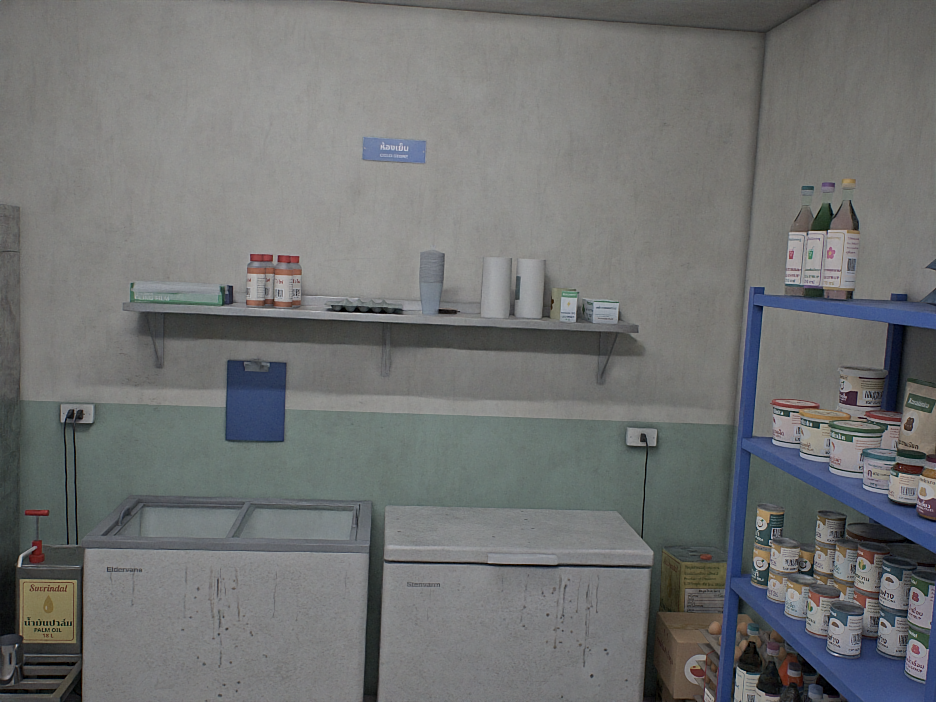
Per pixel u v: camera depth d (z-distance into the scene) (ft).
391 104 11.747
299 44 11.570
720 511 12.724
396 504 12.313
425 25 11.680
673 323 12.379
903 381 8.559
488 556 10.226
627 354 12.370
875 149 9.225
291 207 11.776
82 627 11.118
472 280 12.080
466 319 11.132
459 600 10.375
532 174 12.000
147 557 10.014
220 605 10.142
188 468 12.019
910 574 6.932
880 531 8.436
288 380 12.010
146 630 10.099
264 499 11.859
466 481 12.364
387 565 10.276
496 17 11.746
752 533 11.832
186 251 11.721
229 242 11.755
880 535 8.304
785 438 8.170
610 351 11.897
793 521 10.687
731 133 12.171
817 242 7.730
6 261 11.021
